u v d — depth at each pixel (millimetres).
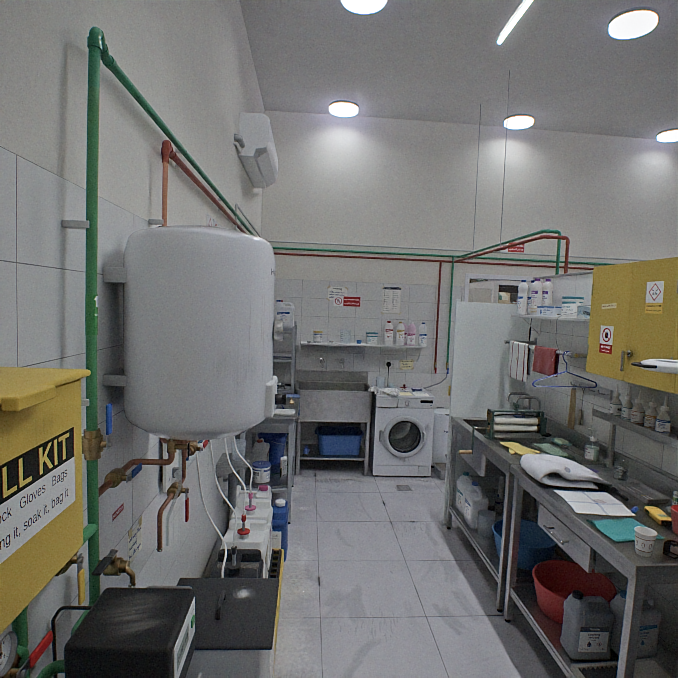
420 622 2618
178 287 1193
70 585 1123
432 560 3282
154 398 1223
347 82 4375
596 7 3098
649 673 1886
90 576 1108
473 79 4209
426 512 4061
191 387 1216
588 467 2608
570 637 2070
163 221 1606
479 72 4076
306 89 4553
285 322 4908
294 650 2366
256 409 1331
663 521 1895
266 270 1328
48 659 1023
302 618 2616
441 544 3512
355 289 5312
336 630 2529
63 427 648
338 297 5302
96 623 933
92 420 1080
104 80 1216
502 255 5392
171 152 1675
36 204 938
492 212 5345
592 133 5332
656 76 3960
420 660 2327
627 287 2239
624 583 2521
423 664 2301
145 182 1557
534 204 5370
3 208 835
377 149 5206
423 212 5294
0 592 513
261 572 2327
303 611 2678
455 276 5375
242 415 1290
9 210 852
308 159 5165
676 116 4736
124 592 1039
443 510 3857
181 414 1218
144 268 1210
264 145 3447
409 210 5282
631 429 2292
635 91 4258
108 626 926
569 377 3160
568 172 5367
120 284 1383
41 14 917
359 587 2933
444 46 3689
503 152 5300
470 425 3672
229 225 3194
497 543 2948
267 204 5174
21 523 551
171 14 1743
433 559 3296
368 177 5223
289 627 2537
